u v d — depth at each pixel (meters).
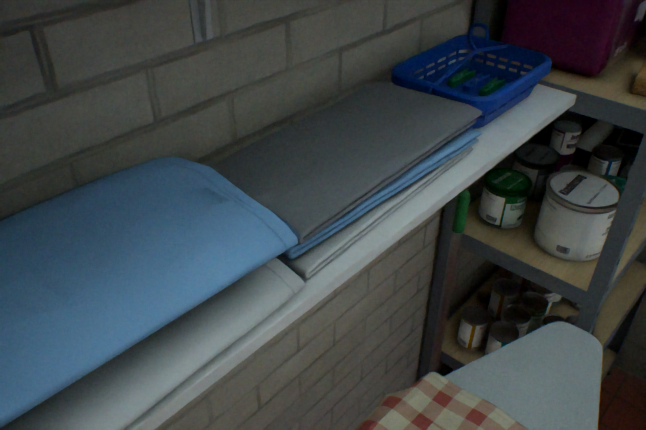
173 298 0.472
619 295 1.885
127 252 0.497
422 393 1.143
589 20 1.091
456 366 1.679
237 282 0.578
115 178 0.599
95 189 0.580
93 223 0.519
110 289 0.464
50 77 0.592
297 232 0.554
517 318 1.655
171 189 0.566
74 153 0.646
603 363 2.204
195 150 0.777
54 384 0.409
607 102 1.069
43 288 0.458
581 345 1.248
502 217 1.440
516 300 1.763
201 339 0.528
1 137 0.580
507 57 1.042
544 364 1.206
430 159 0.765
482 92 0.999
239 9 0.737
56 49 0.586
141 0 0.633
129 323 0.449
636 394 2.210
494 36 1.299
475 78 1.038
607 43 1.098
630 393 2.214
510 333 1.607
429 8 1.060
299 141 0.758
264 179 0.682
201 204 0.558
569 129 1.641
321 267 0.645
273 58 0.816
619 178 1.504
